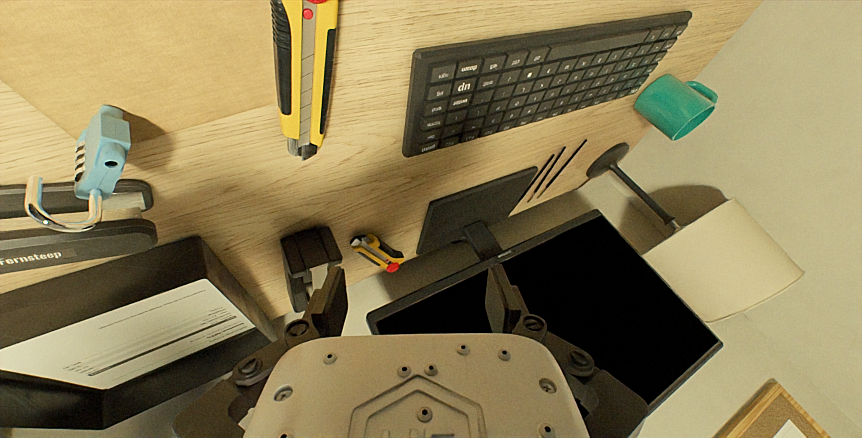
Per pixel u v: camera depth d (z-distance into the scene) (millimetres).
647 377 510
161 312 409
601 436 109
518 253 606
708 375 673
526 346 117
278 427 91
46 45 177
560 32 356
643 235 861
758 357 708
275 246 427
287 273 436
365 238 496
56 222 172
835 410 663
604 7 375
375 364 108
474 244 641
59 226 173
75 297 290
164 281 309
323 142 329
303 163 338
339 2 235
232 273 427
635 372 512
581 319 549
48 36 175
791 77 569
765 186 650
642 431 601
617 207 906
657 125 601
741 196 691
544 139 562
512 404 97
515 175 599
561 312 551
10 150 209
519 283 570
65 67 188
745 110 638
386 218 510
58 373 405
